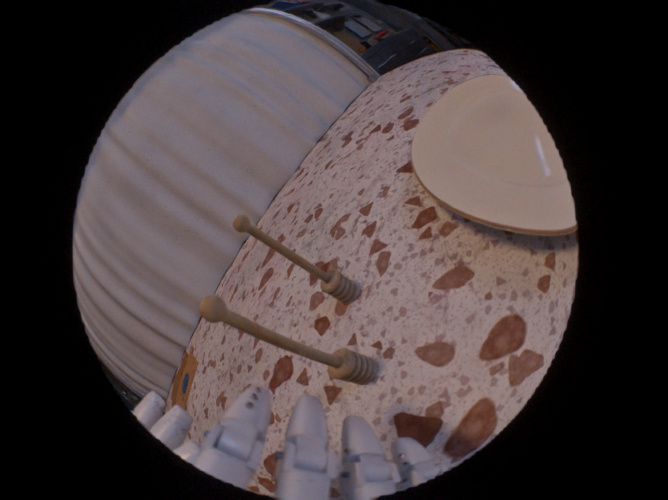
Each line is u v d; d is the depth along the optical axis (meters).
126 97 0.296
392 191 0.231
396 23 2.147
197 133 0.519
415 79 0.391
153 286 0.531
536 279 0.080
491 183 0.120
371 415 0.114
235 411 0.052
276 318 0.267
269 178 0.637
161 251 0.528
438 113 0.207
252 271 0.433
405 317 0.142
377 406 0.116
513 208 0.095
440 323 0.120
